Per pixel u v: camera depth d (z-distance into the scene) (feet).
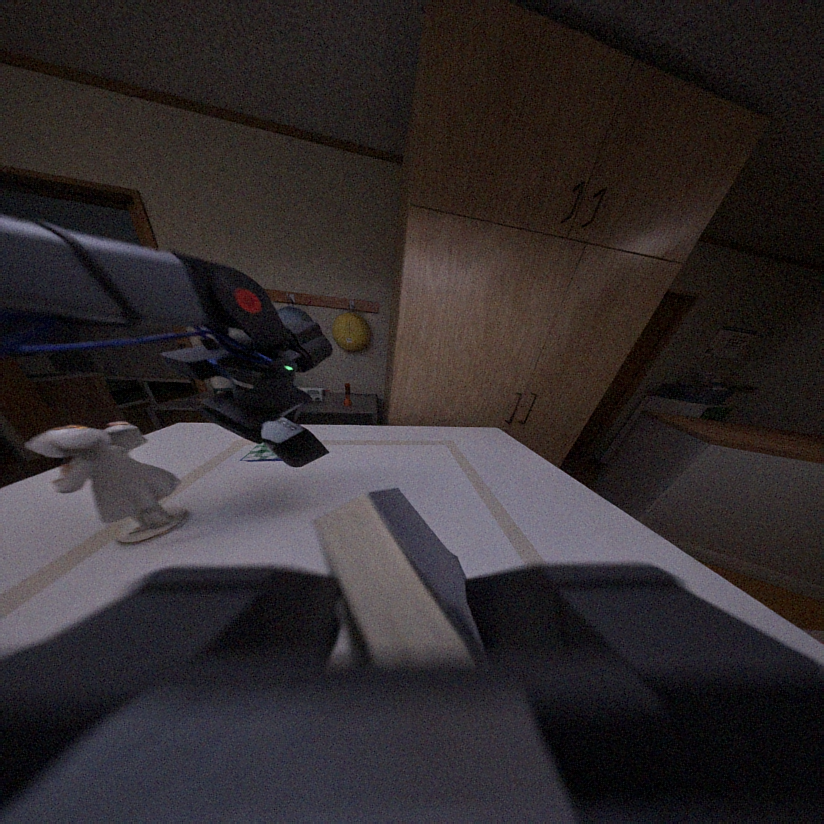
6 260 0.247
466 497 1.468
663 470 3.697
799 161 2.581
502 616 0.193
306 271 3.391
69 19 1.870
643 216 2.290
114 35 1.949
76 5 1.785
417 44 1.854
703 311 4.941
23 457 4.061
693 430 3.419
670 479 3.503
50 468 3.057
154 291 0.370
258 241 3.130
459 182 1.919
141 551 0.939
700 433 3.286
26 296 0.264
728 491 3.158
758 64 1.812
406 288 2.256
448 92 1.656
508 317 2.582
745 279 4.718
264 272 3.313
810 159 2.548
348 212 3.136
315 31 1.825
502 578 0.193
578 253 2.363
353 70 2.062
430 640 0.228
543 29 1.584
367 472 1.670
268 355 0.689
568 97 1.773
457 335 2.587
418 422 3.113
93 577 0.827
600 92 1.789
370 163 2.932
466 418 3.220
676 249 2.515
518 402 3.085
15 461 3.904
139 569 0.868
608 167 2.040
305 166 2.848
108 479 0.850
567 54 1.660
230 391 0.853
